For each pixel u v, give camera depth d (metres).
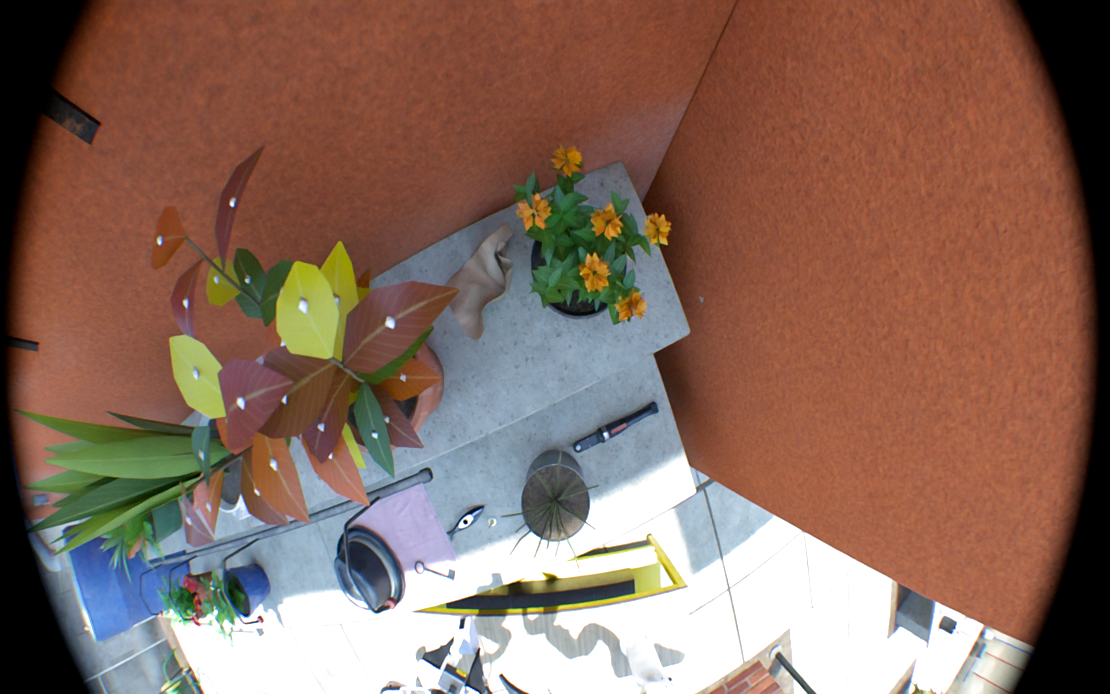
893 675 1.184
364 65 0.258
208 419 0.467
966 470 0.163
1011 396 0.098
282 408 0.178
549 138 0.529
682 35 0.383
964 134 0.106
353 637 1.356
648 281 0.663
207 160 0.209
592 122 0.530
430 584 0.886
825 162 0.315
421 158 0.436
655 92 0.502
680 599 0.940
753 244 0.540
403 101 0.329
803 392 0.506
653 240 0.417
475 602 1.158
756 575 1.382
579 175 0.428
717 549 1.404
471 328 0.638
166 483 0.282
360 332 0.220
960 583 0.141
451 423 0.640
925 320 0.221
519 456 0.926
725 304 0.708
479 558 0.898
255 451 0.190
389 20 0.228
